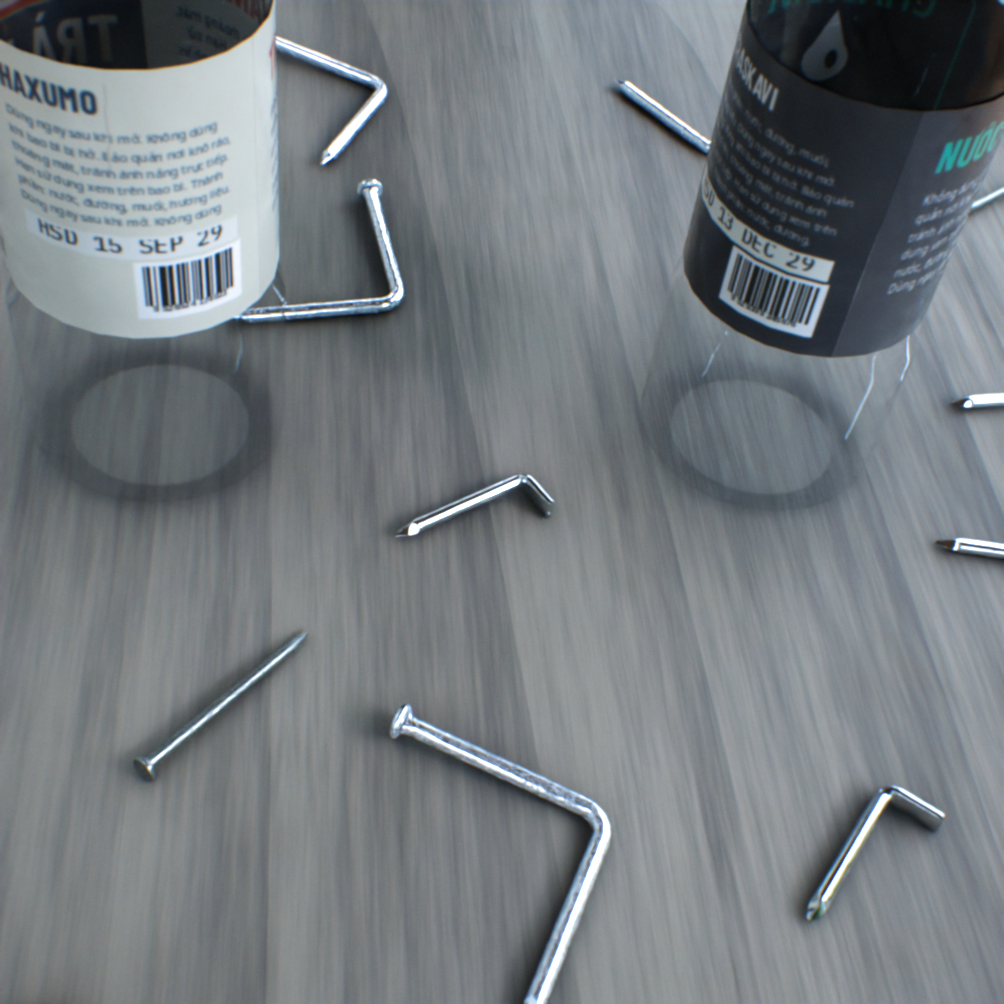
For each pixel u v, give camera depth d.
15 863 0.308
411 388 0.415
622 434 0.412
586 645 0.361
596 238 0.469
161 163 0.302
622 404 0.420
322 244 0.452
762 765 0.344
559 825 0.327
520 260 0.458
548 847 0.323
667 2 0.569
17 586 0.355
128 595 0.356
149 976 0.296
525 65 0.530
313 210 0.463
